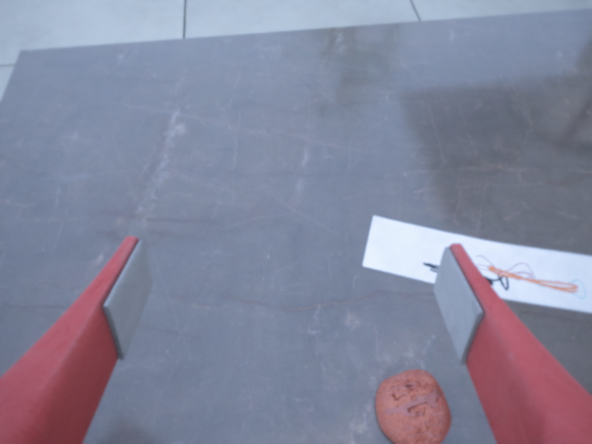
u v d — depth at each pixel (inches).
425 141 22.73
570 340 16.91
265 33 28.03
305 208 20.45
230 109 24.18
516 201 20.57
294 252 19.15
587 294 17.93
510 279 18.33
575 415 2.63
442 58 26.48
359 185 21.17
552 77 25.43
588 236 19.48
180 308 17.76
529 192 20.85
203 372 16.36
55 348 2.95
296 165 21.90
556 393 2.77
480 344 3.48
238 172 21.68
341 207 20.46
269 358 16.62
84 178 21.56
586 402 2.72
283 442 15.04
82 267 18.84
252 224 19.98
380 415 15.08
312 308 17.72
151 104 24.45
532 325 17.25
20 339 17.11
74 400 2.95
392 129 23.23
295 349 16.80
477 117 23.67
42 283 18.43
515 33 27.80
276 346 16.87
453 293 3.97
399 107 24.15
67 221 20.16
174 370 16.41
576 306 17.64
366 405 15.67
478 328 3.52
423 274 18.49
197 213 20.34
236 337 17.08
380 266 18.70
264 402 15.76
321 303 17.83
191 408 15.67
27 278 18.57
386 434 14.96
